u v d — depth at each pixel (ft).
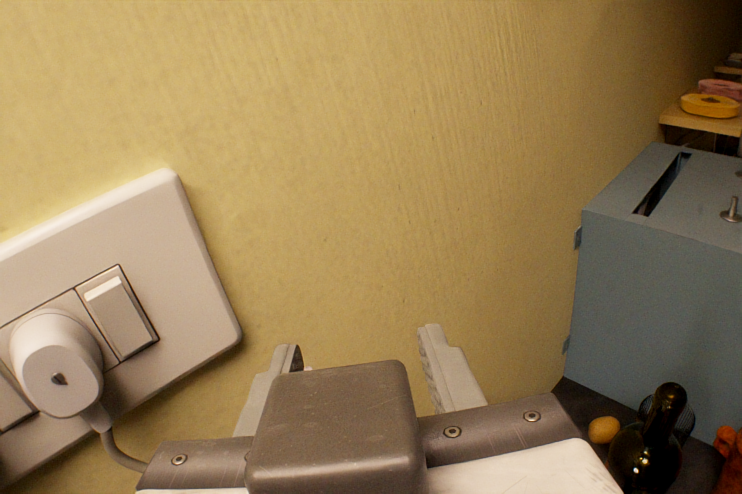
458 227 1.204
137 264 0.610
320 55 0.755
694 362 1.681
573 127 1.555
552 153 1.484
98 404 0.561
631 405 2.075
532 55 1.229
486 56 1.079
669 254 1.587
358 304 1.017
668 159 2.163
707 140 4.403
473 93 1.085
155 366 0.673
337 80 0.797
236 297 0.785
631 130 2.084
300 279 0.879
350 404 0.268
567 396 2.257
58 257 0.523
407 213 1.043
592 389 2.253
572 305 2.109
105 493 0.680
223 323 0.747
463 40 1.002
